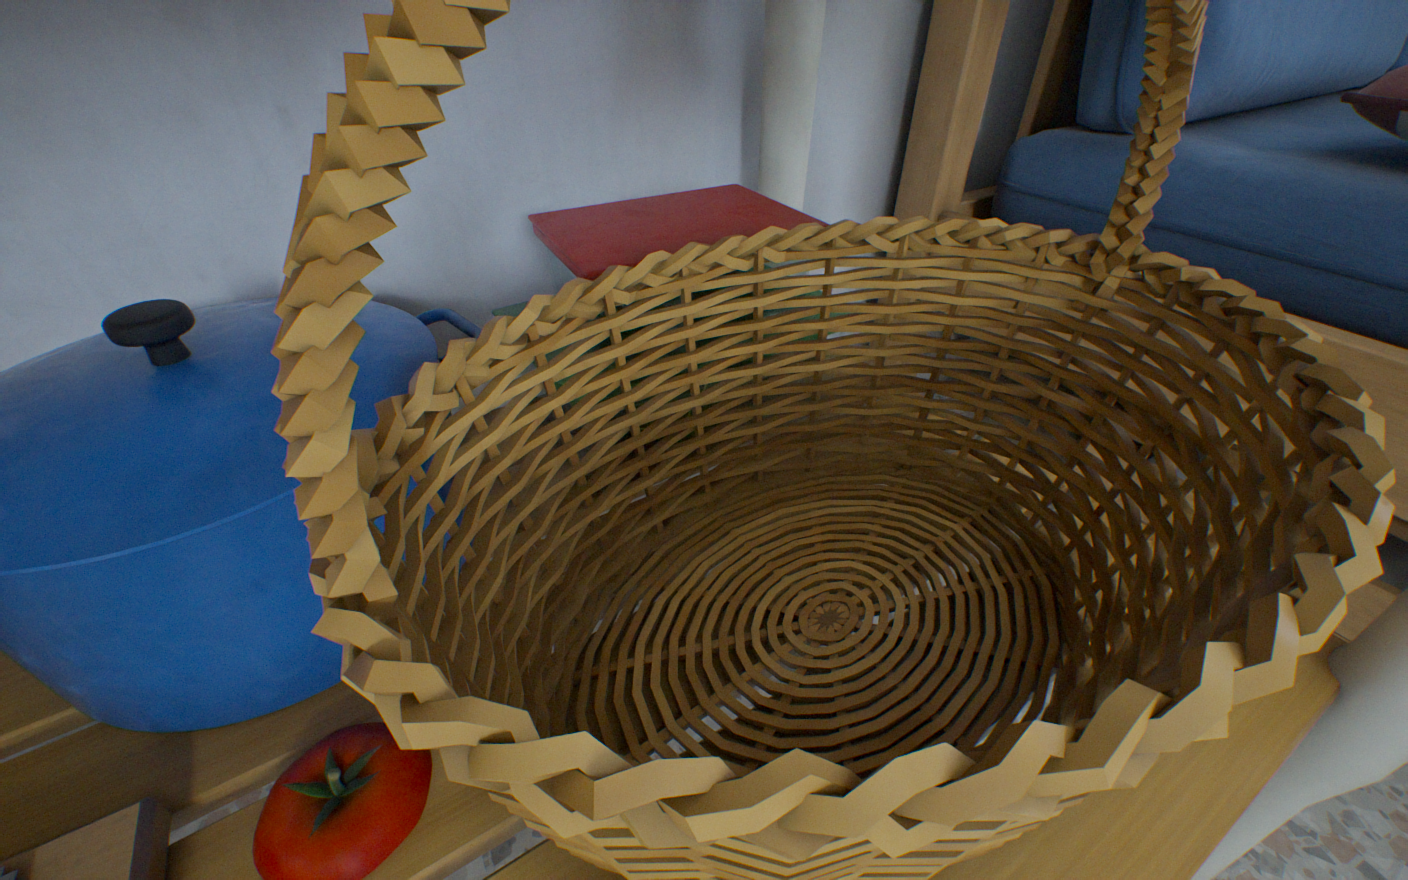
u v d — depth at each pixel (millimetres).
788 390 409
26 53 338
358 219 105
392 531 191
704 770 113
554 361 289
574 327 297
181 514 237
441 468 226
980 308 387
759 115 603
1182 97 271
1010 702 310
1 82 339
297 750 293
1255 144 614
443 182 483
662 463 377
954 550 387
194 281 430
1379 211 470
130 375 288
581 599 331
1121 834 261
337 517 129
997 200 715
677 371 361
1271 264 520
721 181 618
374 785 267
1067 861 253
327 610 141
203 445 257
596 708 301
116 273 406
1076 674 301
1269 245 517
